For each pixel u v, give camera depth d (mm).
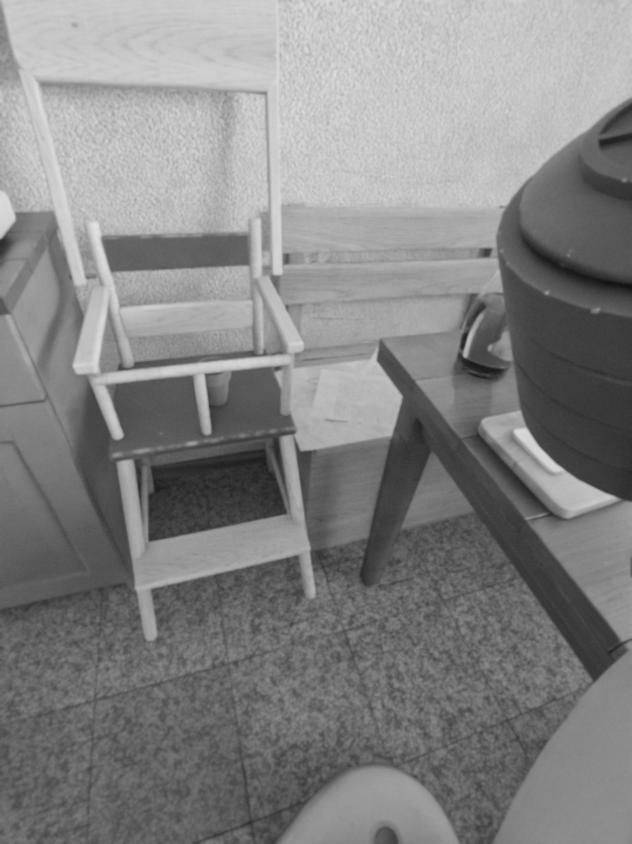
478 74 892
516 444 510
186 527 1268
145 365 937
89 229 755
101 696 915
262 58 708
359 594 1145
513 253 96
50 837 736
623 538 432
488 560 1255
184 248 825
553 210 88
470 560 1251
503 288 108
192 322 915
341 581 1171
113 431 739
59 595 1001
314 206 976
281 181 920
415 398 638
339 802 617
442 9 797
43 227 747
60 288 823
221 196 904
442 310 1292
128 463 748
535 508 455
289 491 906
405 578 1192
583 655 469
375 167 959
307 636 1050
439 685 984
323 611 1102
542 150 1047
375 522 1007
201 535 918
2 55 664
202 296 1038
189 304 889
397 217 1001
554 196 90
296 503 924
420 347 707
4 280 569
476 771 861
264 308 1110
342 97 848
